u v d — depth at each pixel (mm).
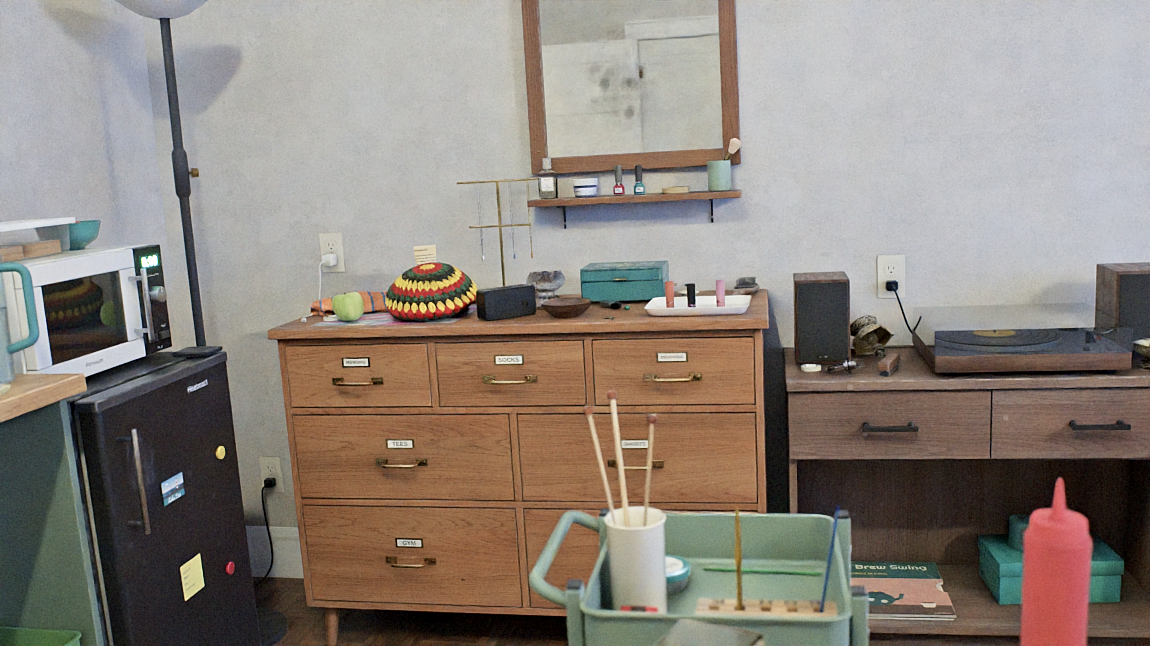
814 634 1005
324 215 2832
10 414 1591
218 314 2946
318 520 2482
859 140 2533
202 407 2167
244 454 3012
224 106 2830
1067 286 2501
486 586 2429
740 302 2371
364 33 2719
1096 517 2565
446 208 2763
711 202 2622
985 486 2604
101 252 2073
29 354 1838
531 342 2300
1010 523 2469
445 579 2446
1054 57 2415
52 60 2460
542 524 2373
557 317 2330
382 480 2430
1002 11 2419
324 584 2510
